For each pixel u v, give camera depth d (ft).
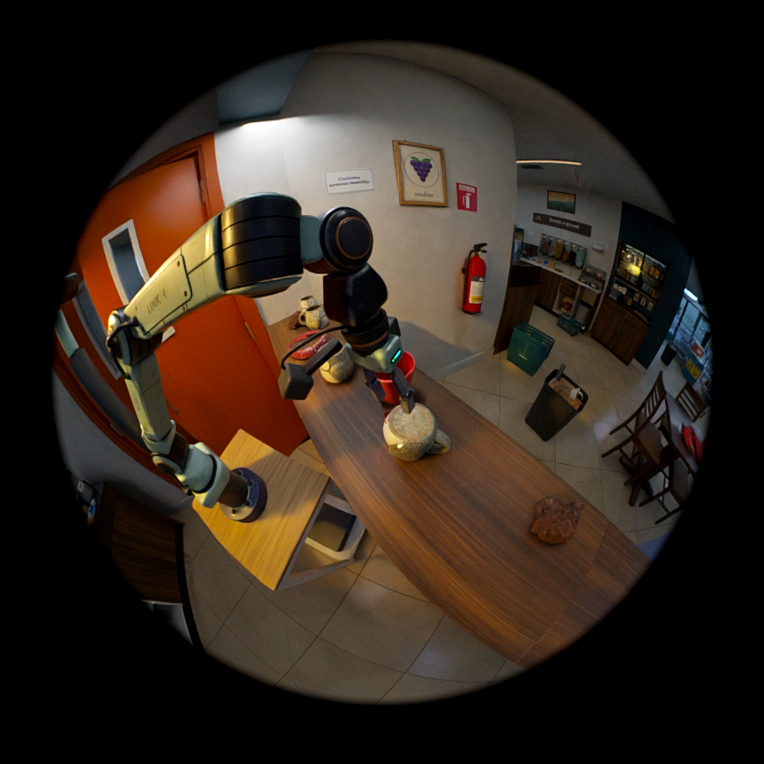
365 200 2.477
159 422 0.524
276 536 1.089
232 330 2.633
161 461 0.572
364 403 1.530
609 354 5.909
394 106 1.196
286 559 0.943
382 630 1.414
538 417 4.007
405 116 1.394
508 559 0.561
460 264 3.963
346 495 1.001
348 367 1.669
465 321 5.200
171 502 2.592
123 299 0.812
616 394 4.162
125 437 1.484
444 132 1.716
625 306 4.330
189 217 1.224
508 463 0.996
